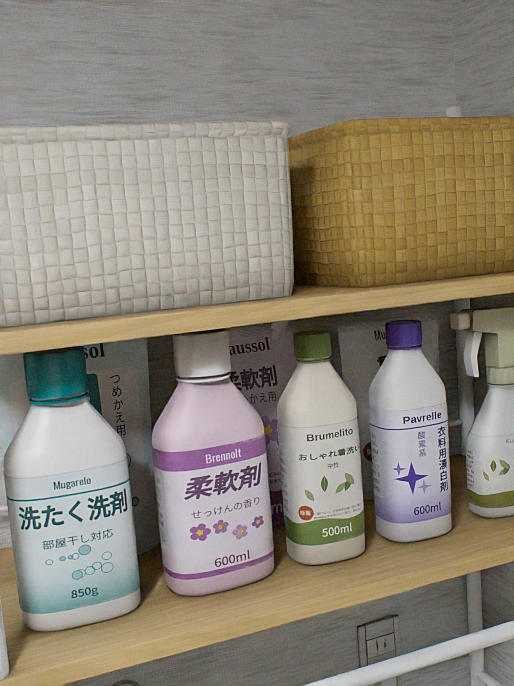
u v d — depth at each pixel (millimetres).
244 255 792
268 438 1017
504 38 1136
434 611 1318
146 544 973
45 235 717
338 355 1207
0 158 696
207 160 766
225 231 781
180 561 832
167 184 754
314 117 1158
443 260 881
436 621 1321
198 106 1092
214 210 774
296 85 1143
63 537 775
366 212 840
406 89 1211
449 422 1247
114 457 791
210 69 1093
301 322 1179
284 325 1033
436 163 863
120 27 1043
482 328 969
